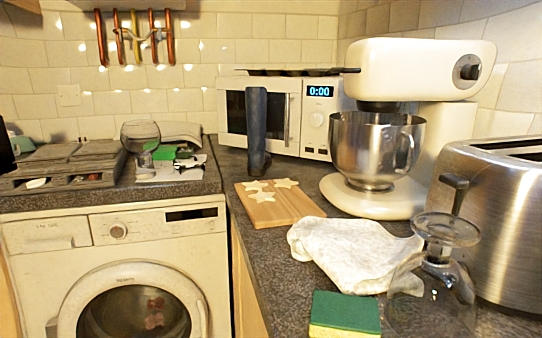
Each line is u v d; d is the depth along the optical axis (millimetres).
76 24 1175
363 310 367
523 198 347
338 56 1425
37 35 1159
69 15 1161
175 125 1298
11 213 797
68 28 1173
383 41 571
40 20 1148
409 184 716
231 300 1311
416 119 686
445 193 433
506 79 678
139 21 1222
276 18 1334
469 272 401
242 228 601
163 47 1272
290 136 1002
